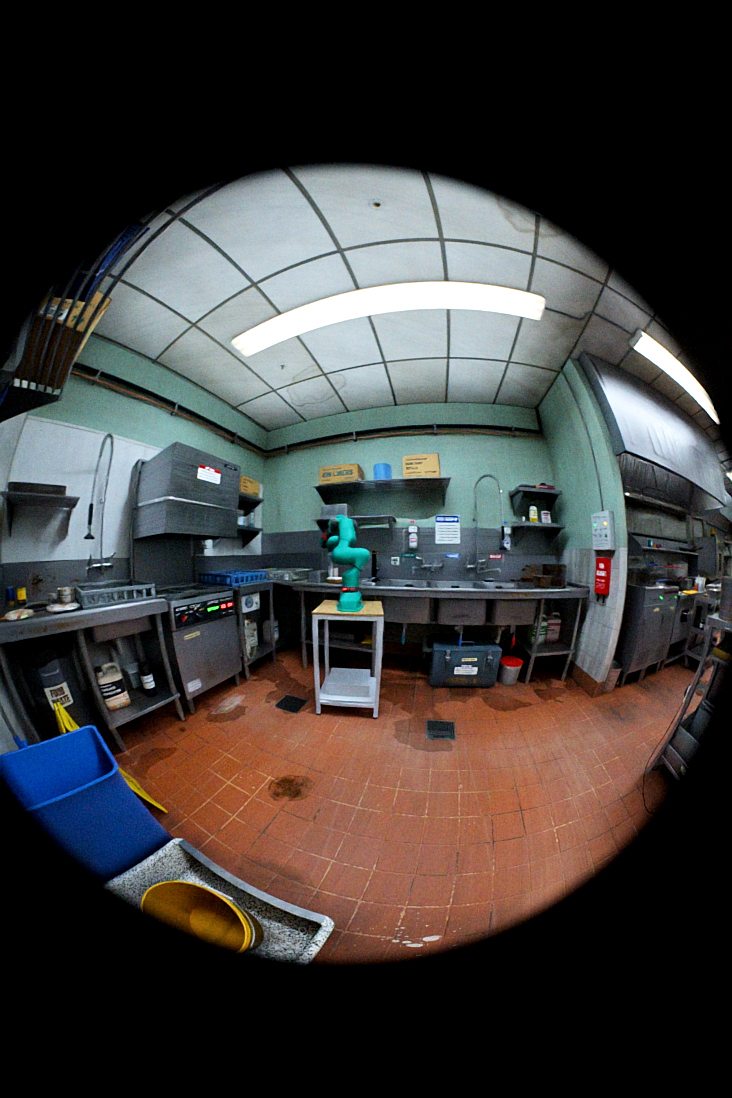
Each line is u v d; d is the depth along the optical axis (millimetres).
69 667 534
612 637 853
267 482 2961
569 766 477
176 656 1142
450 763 859
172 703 1244
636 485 1072
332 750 1058
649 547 991
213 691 1542
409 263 504
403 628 1836
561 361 851
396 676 1955
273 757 961
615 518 861
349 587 1463
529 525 1686
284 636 2534
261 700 1531
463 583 2083
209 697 1447
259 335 1132
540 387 1332
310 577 2178
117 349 671
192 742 928
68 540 807
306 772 875
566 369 877
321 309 941
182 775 655
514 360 1141
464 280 529
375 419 2424
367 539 2533
